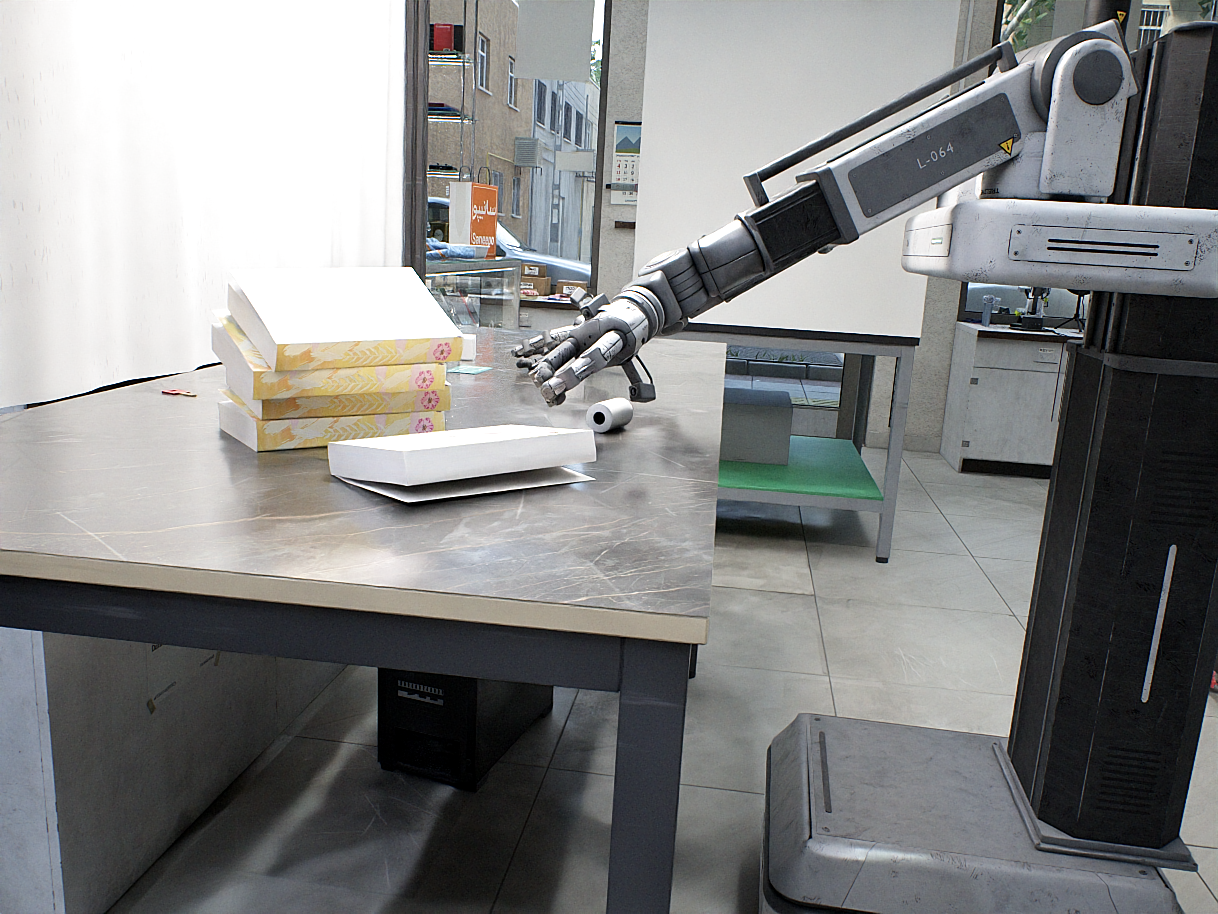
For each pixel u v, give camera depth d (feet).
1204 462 3.972
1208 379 3.905
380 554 2.194
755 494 11.313
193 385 4.271
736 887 5.403
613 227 17.939
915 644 8.972
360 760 6.477
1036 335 15.651
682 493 2.889
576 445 2.936
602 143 17.876
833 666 8.396
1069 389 4.623
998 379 15.935
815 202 3.572
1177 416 3.953
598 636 2.004
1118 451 4.087
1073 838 4.388
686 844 5.769
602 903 5.210
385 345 3.186
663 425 3.959
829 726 5.450
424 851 5.563
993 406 16.035
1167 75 3.866
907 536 12.453
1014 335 15.697
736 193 10.591
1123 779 4.297
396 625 2.051
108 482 2.652
